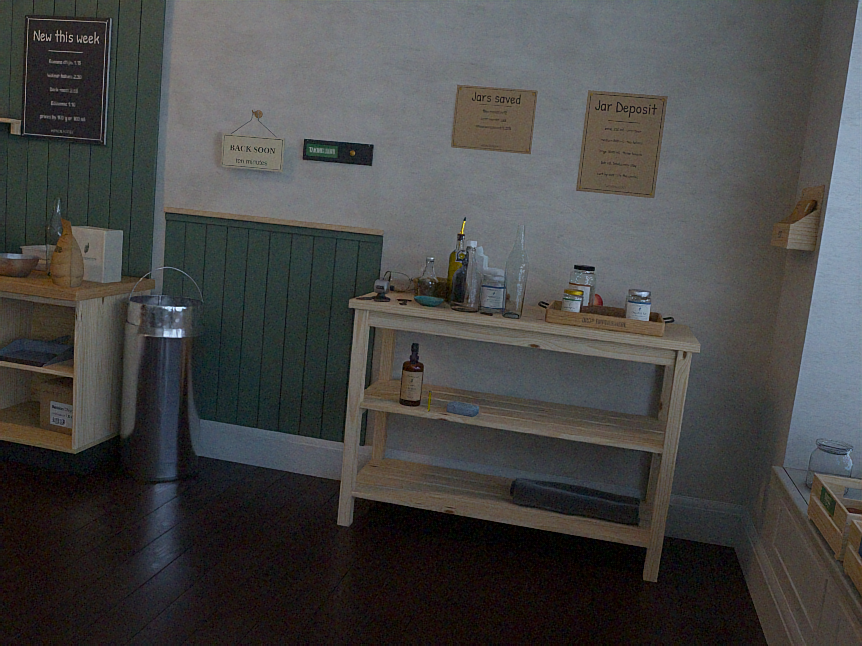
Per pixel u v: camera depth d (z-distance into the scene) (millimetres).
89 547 2550
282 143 3222
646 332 2645
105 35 3311
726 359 3006
